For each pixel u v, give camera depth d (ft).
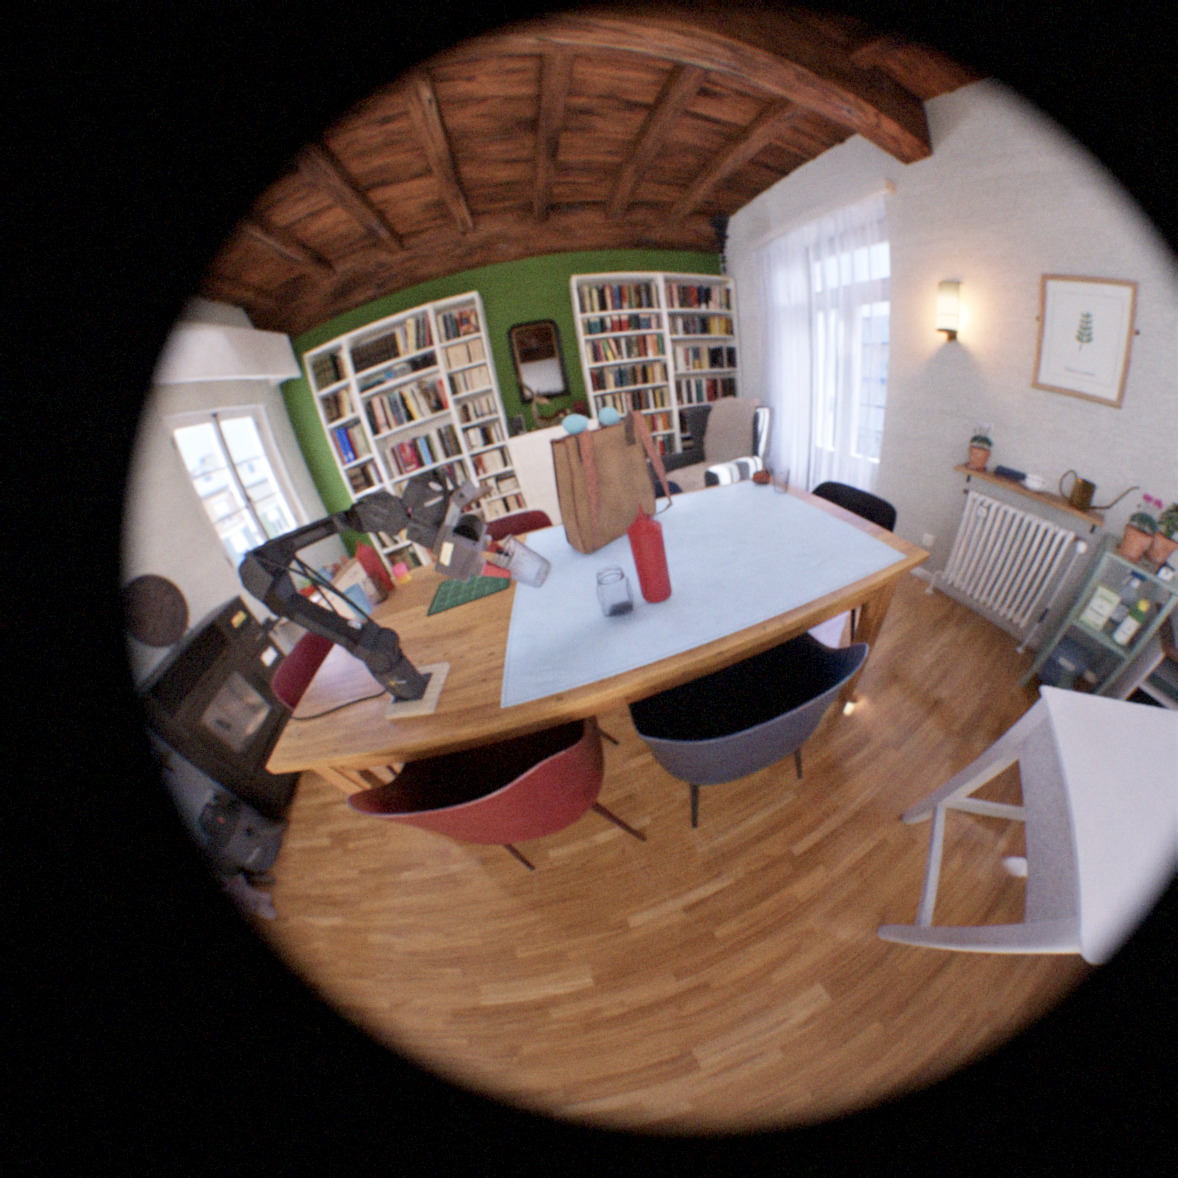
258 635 2.492
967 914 1.337
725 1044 0.858
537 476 8.303
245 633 2.212
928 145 1.737
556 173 3.551
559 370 7.831
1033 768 1.014
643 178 4.342
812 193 4.148
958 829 2.114
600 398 8.179
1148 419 1.390
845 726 3.619
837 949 1.485
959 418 4.204
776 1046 0.791
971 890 1.520
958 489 4.709
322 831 1.869
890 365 5.025
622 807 3.013
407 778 1.516
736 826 2.753
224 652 1.702
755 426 7.445
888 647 4.639
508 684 1.764
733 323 8.687
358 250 3.023
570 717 1.946
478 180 2.948
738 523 3.473
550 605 2.471
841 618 5.396
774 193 4.883
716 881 2.257
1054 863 0.537
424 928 1.414
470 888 1.969
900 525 6.257
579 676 1.815
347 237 2.452
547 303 6.738
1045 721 1.071
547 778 1.348
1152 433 1.395
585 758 1.820
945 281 2.989
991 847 1.792
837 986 1.178
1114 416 1.834
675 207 5.704
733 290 7.956
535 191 3.716
